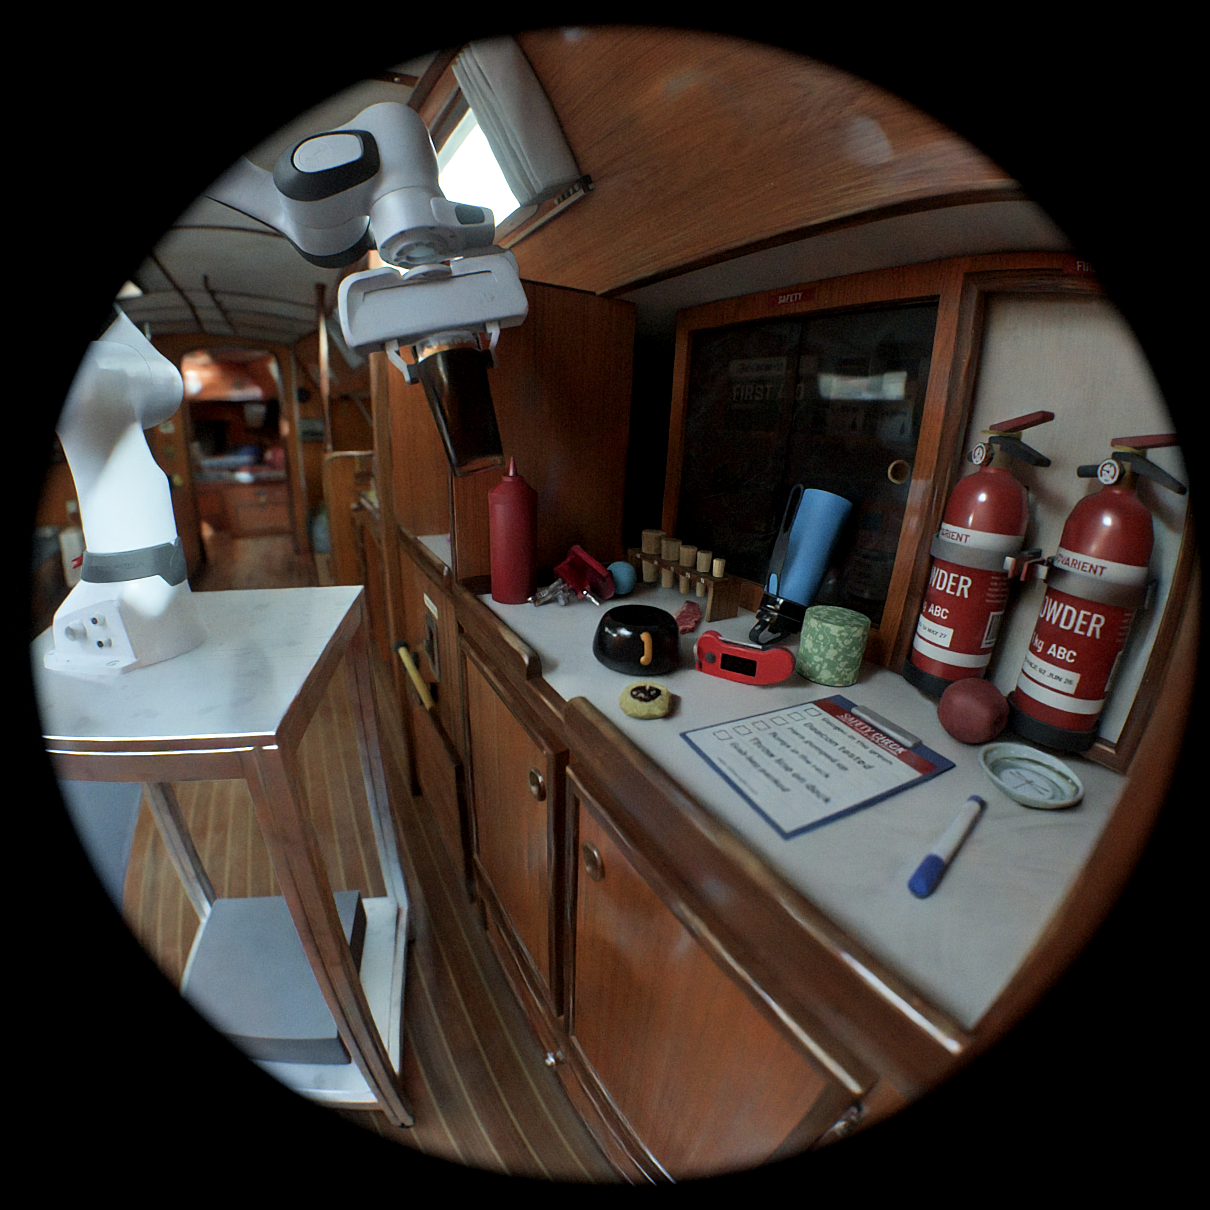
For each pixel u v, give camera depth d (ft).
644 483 5.669
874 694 1.979
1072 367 1.501
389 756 6.062
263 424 20.864
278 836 1.610
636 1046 1.645
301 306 9.018
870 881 1.098
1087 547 1.344
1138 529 1.243
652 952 1.446
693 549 2.827
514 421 2.786
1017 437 1.571
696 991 1.270
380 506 4.376
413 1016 3.208
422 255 1.743
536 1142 2.485
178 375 1.941
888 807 1.343
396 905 3.574
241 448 18.629
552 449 2.955
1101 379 1.427
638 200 2.122
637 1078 1.683
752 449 3.636
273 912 3.035
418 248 1.647
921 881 1.036
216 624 2.243
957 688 1.615
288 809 1.584
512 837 2.527
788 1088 0.993
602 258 2.566
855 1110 0.845
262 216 1.699
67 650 1.732
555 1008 2.341
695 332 2.974
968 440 1.862
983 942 0.923
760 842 1.216
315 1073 2.333
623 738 1.437
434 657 3.861
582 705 1.602
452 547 2.838
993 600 1.663
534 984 2.702
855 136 1.299
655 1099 1.583
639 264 2.395
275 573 12.950
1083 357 1.461
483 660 2.508
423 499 4.534
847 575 3.033
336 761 5.879
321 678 2.036
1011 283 1.502
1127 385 1.354
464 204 1.627
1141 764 0.485
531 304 2.630
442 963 3.632
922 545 1.953
